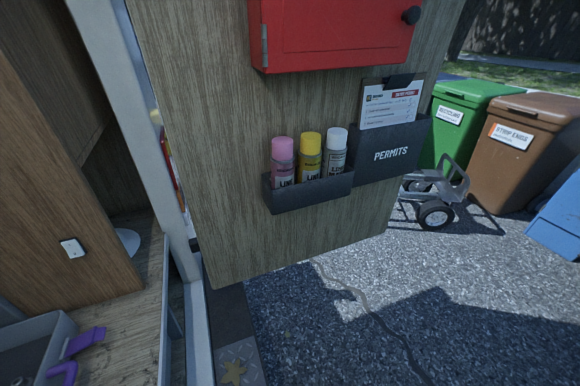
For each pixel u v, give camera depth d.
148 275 0.651
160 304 0.587
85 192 0.438
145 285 0.623
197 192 0.664
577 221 1.620
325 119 0.690
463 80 2.269
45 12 0.441
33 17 0.401
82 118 0.477
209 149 0.611
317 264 1.674
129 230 0.778
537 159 1.705
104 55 0.498
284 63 0.469
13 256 0.460
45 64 0.399
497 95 1.924
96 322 0.555
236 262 0.876
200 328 0.812
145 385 0.463
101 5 0.460
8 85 0.332
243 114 0.595
